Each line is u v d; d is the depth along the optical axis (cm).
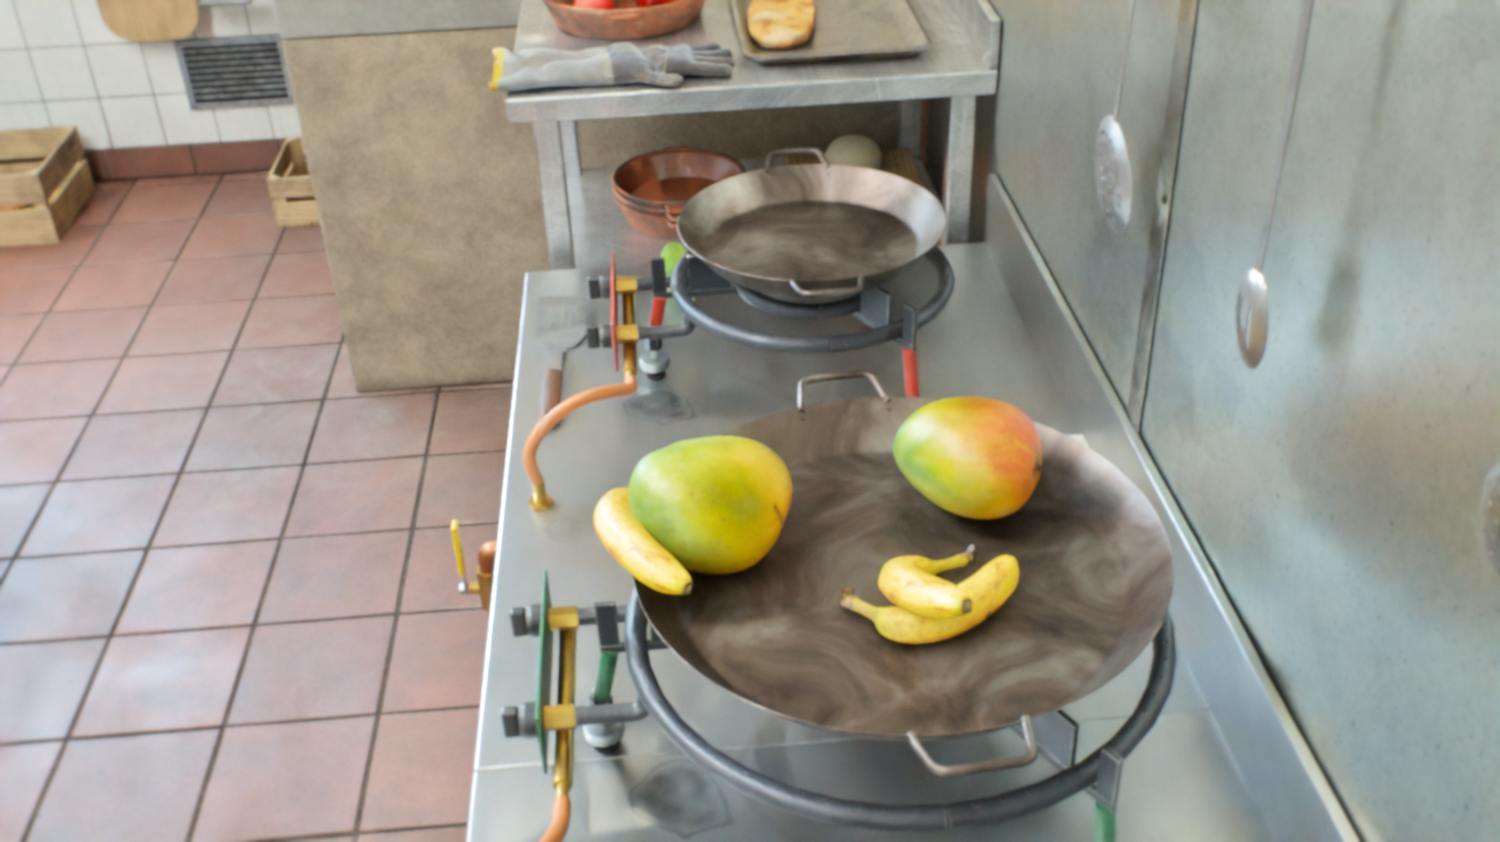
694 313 192.0
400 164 296.1
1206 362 147.8
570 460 190.7
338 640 256.0
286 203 394.2
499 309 315.9
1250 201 133.8
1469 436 99.7
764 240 200.4
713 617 135.4
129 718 241.5
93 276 376.7
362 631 257.7
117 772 231.4
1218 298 143.3
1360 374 114.9
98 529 285.5
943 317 219.1
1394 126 106.9
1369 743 117.8
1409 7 103.5
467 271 310.4
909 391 189.4
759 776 124.0
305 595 266.6
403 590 267.3
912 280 229.2
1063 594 136.4
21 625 262.0
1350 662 120.2
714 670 129.4
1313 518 125.2
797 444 155.7
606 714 135.5
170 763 232.7
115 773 231.2
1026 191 215.6
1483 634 99.7
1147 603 131.6
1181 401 155.9
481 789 143.6
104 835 220.7
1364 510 115.8
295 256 382.7
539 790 143.3
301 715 240.8
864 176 209.2
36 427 317.0
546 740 136.4
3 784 230.0
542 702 135.4
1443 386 102.7
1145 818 137.9
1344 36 113.5
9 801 227.0
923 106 294.2
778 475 137.3
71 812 224.7
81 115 417.0
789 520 147.3
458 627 257.8
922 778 143.0
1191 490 154.7
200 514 288.5
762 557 142.5
